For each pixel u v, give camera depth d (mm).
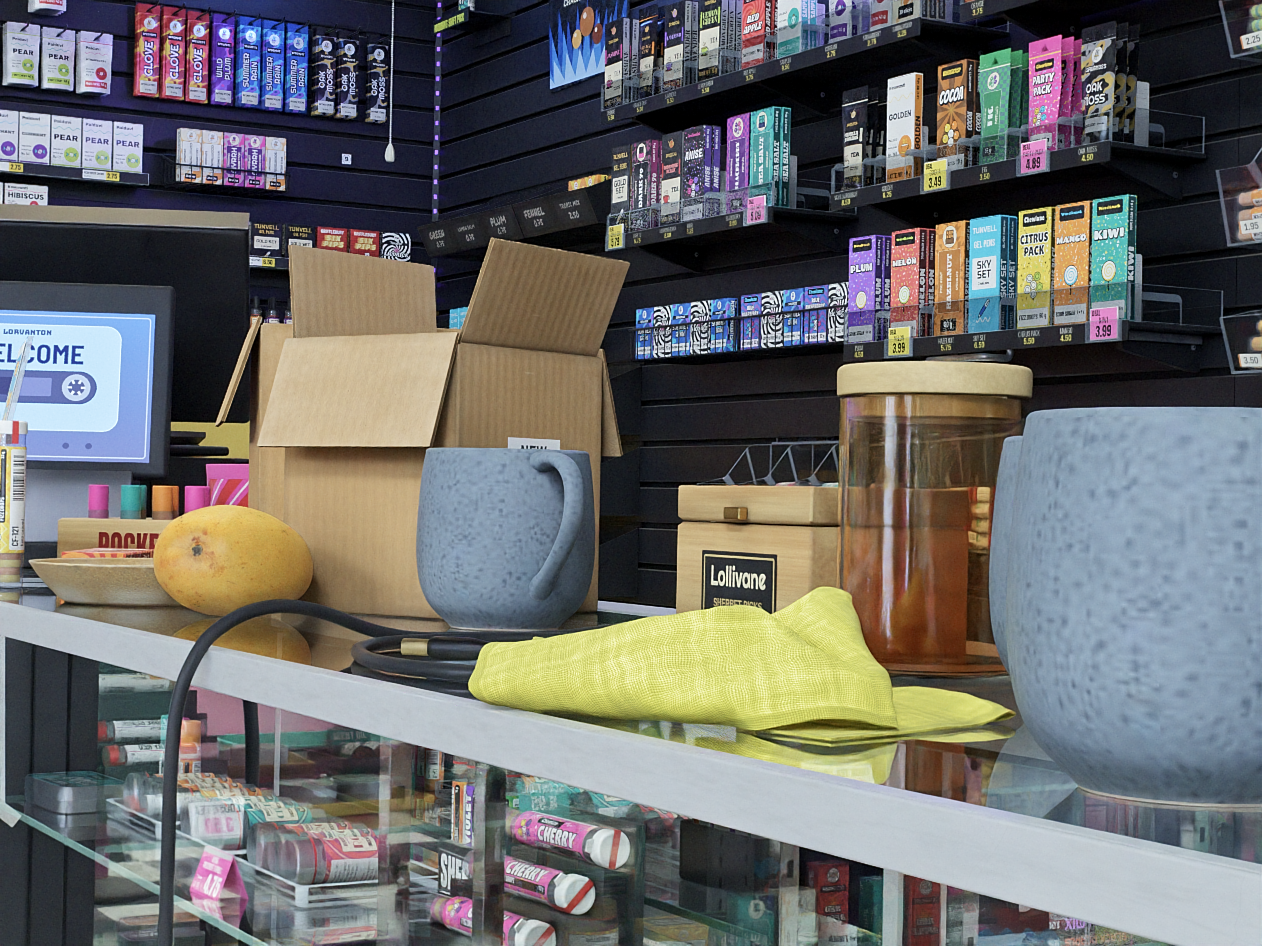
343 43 4712
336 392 1252
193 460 2225
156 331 1917
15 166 4304
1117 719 512
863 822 528
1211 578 501
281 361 1287
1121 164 2789
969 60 3006
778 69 3375
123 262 2015
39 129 4342
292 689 861
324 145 4738
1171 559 504
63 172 4352
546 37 4459
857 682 671
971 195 3178
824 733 654
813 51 3293
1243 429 503
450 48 4826
